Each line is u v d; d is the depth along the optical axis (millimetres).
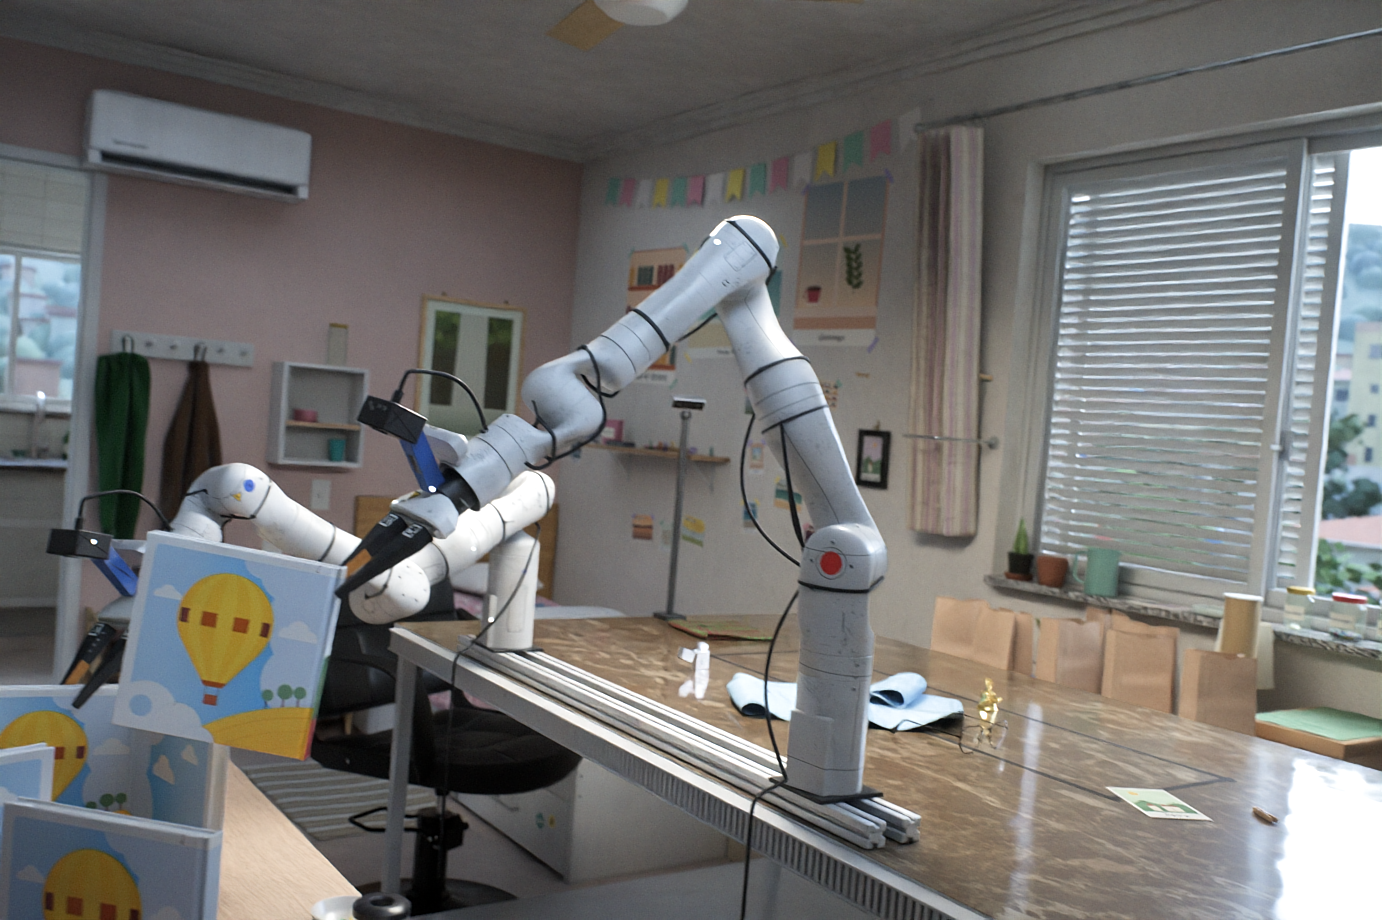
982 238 3631
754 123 4576
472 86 4713
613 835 3607
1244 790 1814
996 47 3601
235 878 1514
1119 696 2590
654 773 1709
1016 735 2048
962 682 2472
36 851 1098
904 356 3872
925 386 3612
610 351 1498
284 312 4893
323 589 1334
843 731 1494
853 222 4098
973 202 3496
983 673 2590
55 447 6718
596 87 4583
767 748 1832
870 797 1515
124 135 4342
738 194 4617
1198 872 1430
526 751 2998
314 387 4980
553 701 2026
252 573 1330
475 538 2071
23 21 4269
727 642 2714
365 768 2911
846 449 4072
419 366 5215
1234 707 2413
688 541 4789
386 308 5134
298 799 4058
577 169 5606
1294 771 1955
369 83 4793
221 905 1432
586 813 3547
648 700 1951
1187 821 1632
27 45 4315
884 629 3885
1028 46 3504
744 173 4611
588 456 5456
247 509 1702
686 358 4865
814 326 4235
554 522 5623
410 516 1397
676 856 3746
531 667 2131
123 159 4447
